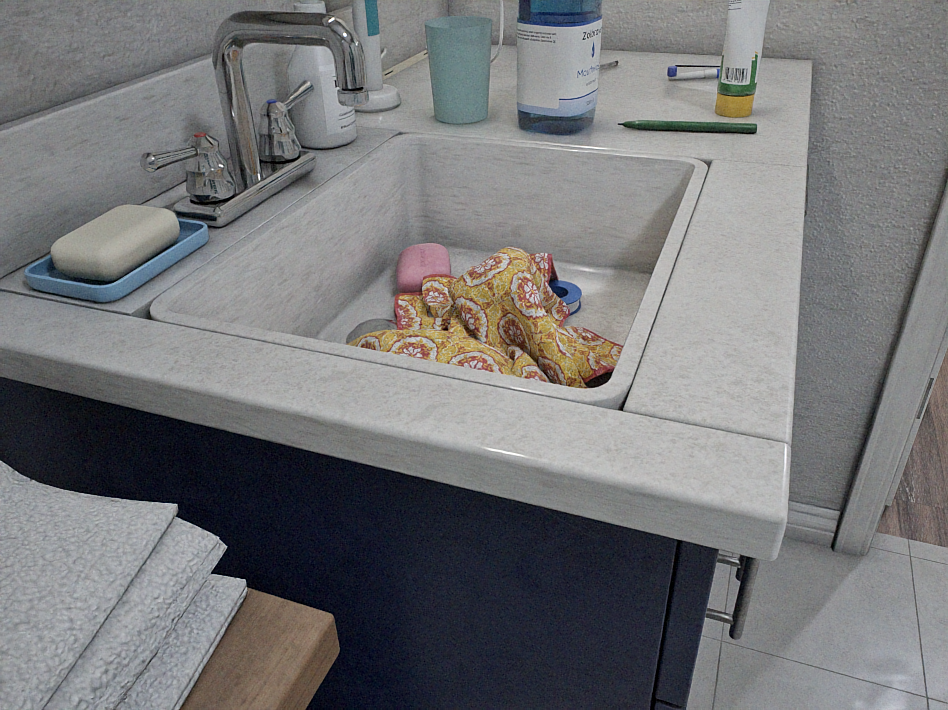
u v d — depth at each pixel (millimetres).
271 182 677
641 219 785
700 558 390
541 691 491
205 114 734
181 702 339
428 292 754
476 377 442
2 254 559
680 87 962
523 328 619
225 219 626
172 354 470
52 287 533
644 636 431
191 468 502
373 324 718
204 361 463
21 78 572
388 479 440
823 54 1061
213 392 438
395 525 459
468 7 1198
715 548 366
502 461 385
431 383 437
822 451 1375
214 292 574
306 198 682
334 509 471
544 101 797
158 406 462
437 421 407
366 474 445
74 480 562
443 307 713
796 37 1062
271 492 485
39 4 575
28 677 283
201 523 531
